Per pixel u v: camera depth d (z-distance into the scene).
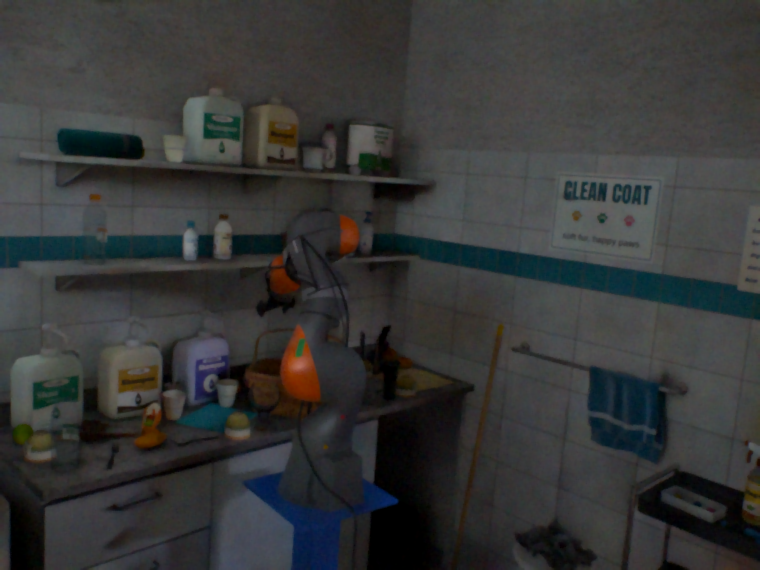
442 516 3.236
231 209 2.741
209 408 2.531
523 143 2.853
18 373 2.168
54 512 1.890
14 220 2.209
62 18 2.223
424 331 3.282
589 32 2.623
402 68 3.266
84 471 1.972
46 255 2.292
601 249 2.622
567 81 2.697
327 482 1.960
